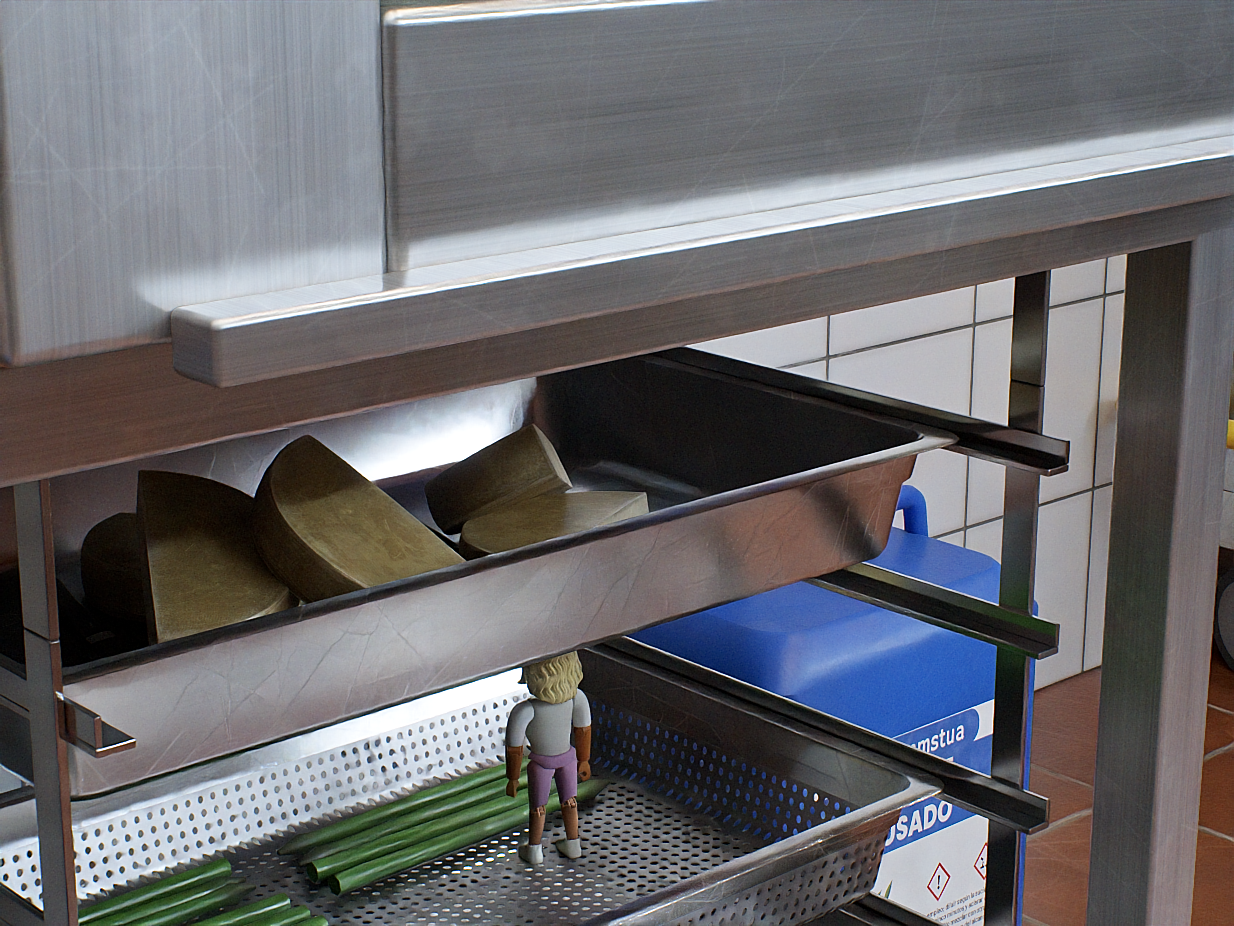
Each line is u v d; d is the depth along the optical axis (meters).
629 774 1.417
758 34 0.802
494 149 0.736
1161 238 1.092
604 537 1.043
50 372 0.721
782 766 1.329
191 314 0.661
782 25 0.809
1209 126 0.988
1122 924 1.220
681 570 1.111
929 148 0.873
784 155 0.822
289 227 0.691
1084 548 2.473
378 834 1.321
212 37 0.660
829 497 1.163
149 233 0.660
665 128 0.782
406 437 1.347
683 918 1.160
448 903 1.262
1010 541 1.203
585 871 1.299
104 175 0.647
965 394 2.287
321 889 1.278
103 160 0.645
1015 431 1.183
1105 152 0.944
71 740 0.833
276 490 1.066
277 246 0.689
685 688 1.387
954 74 0.873
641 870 1.300
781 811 1.328
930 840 1.690
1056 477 2.414
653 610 1.107
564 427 1.407
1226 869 2.063
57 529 1.206
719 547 1.124
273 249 0.688
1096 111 0.935
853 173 0.848
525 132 0.743
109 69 0.641
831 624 1.601
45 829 0.852
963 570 1.708
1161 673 1.172
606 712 1.432
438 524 1.206
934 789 1.248
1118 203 0.915
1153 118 0.961
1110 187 0.910
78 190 0.642
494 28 0.726
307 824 1.352
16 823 1.235
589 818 1.365
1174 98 0.968
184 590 1.037
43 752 0.842
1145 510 1.161
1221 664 2.543
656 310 0.886
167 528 1.076
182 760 0.945
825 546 1.179
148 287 0.663
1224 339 1.144
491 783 1.380
